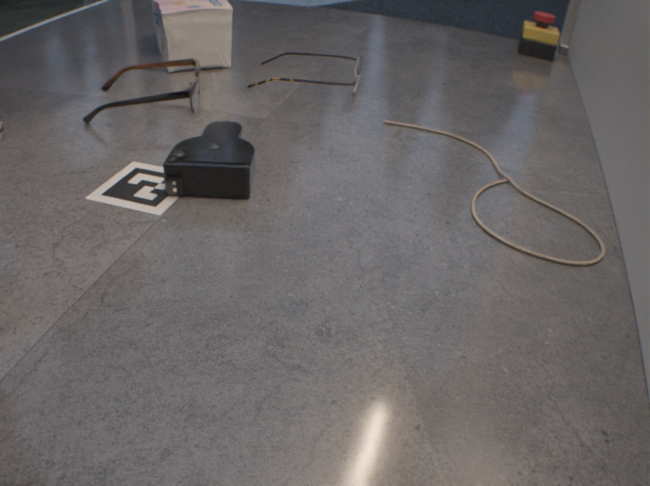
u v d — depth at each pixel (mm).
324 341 364
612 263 437
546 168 566
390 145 589
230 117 642
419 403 326
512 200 508
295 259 430
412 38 960
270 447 304
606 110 596
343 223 469
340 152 572
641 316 373
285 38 925
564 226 477
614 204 501
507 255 440
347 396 331
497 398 329
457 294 401
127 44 906
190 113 652
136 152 572
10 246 447
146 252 437
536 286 410
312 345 362
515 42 1004
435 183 527
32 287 406
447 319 381
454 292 403
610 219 492
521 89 769
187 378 341
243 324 376
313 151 573
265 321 378
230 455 300
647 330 355
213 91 711
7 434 308
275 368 347
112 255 435
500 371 345
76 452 301
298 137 599
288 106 670
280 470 294
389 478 289
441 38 975
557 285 412
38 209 490
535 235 464
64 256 435
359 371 345
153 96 604
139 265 425
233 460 298
